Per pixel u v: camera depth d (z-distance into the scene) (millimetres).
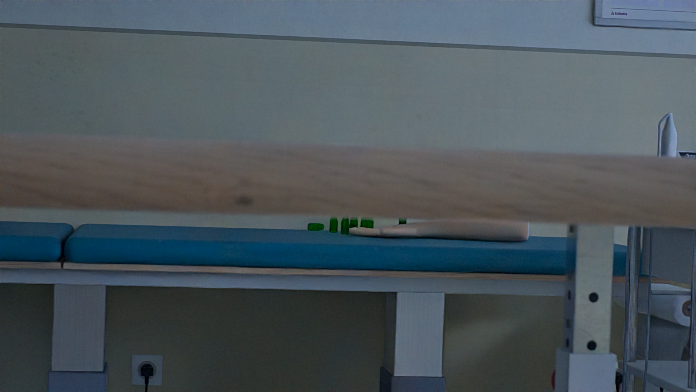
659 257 3269
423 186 845
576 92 4240
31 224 3849
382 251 3452
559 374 1569
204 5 4096
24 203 826
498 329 4227
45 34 4041
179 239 3408
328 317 4162
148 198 829
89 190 822
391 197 844
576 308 1541
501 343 4229
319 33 4140
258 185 833
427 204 849
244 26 4112
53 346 3609
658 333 3820
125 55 4070
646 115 4269
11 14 4028
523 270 3499
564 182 856
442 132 4192
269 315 4140
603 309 1544
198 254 3392
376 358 4183
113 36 4065
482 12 4199
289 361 4151
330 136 4150
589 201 859
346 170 840
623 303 4048
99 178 821
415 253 3461
